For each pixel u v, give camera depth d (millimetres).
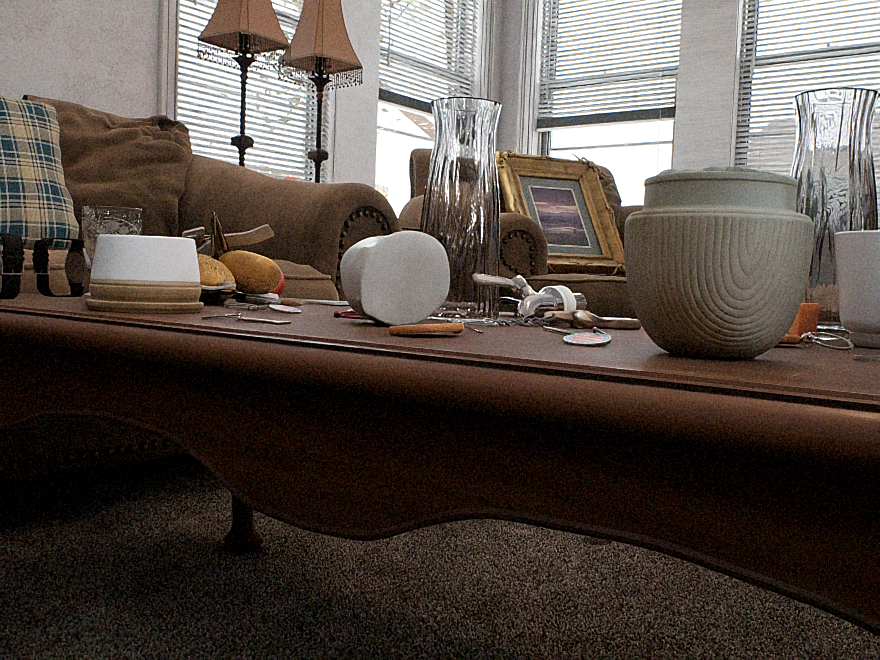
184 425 654
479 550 1390
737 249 453
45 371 780
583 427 421
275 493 592
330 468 559
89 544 1349
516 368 444
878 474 360
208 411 636
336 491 556
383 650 1016
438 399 463
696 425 372
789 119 3389
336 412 554
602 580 1274
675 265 466
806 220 467
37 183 1763
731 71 3485
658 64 3699
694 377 391
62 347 718
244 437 611
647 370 411
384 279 670
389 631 1062
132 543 1364
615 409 396
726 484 399
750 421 358
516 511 469
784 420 351
